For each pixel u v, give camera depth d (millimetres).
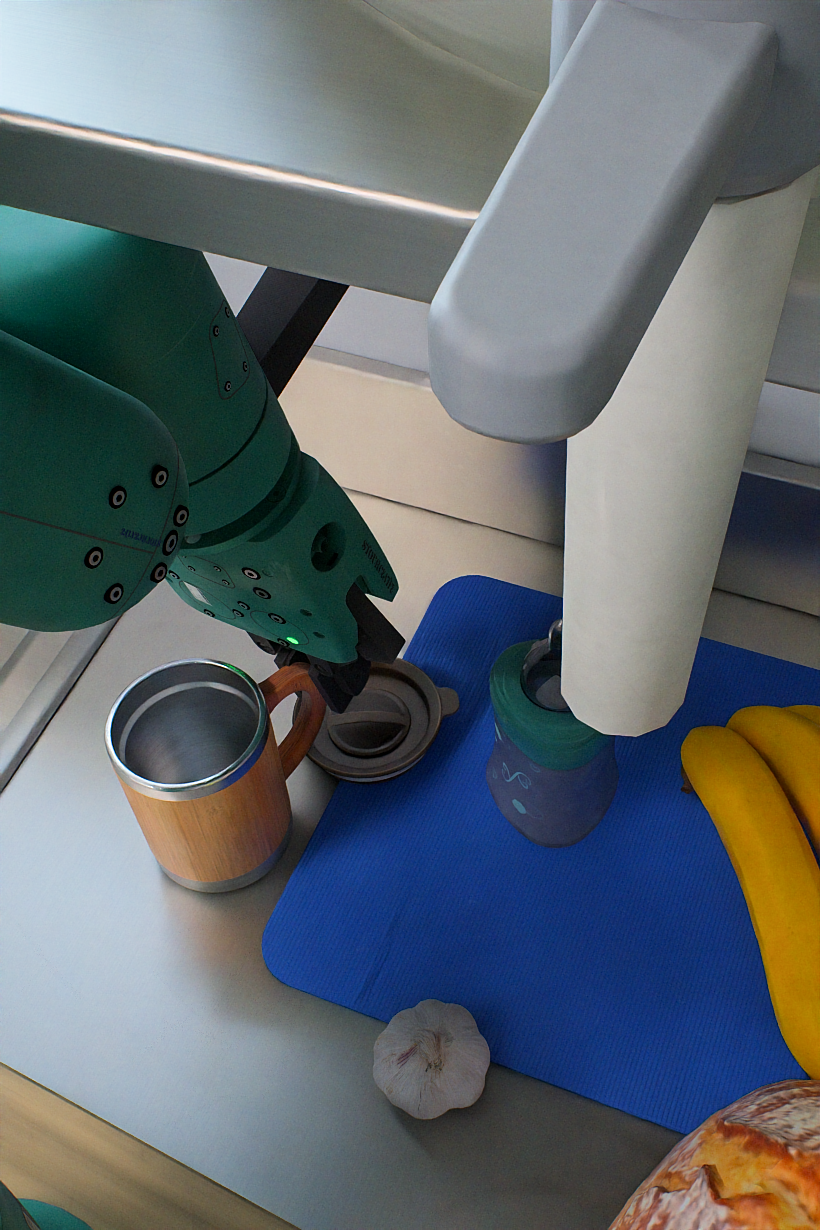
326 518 562
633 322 99
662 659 195
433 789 735
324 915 692
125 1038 659
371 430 827
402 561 839
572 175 105
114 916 698
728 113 111
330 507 563
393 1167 618
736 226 137
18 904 704
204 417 495
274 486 553
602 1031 650
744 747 646
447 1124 629
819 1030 594
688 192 105
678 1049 644
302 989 668
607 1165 616
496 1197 609
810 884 603
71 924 696
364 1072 645
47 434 370
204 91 244
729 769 633
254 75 247
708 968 668
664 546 175
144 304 450
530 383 94
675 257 106
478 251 100
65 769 754
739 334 150
